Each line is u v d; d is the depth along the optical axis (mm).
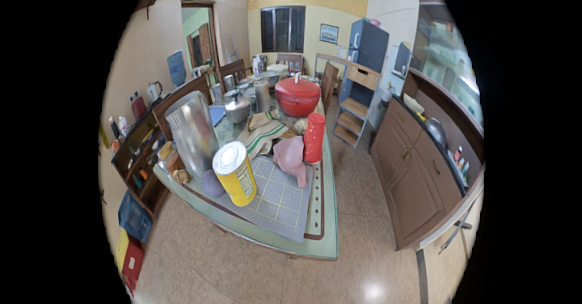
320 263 730
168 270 432
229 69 809
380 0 993
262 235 211
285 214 234
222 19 1507
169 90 930
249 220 219
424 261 470
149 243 453
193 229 766
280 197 258
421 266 458
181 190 245
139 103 391
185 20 1898
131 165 361
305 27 2375
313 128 278
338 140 1720
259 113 472
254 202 246
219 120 483
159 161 230
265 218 225
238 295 541
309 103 452
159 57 580
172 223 723
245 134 404
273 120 473
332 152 1532
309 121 281
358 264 691
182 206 874
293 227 217
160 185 861
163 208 778
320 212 248
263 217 226
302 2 1951
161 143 877
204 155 231
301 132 390
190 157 203
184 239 679
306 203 252
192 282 484
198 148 211
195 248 669
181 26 727
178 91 398
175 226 718
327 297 568
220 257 687
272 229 212
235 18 1868
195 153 208
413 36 585
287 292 600
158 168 278
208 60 2929
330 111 2398
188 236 710
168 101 345
